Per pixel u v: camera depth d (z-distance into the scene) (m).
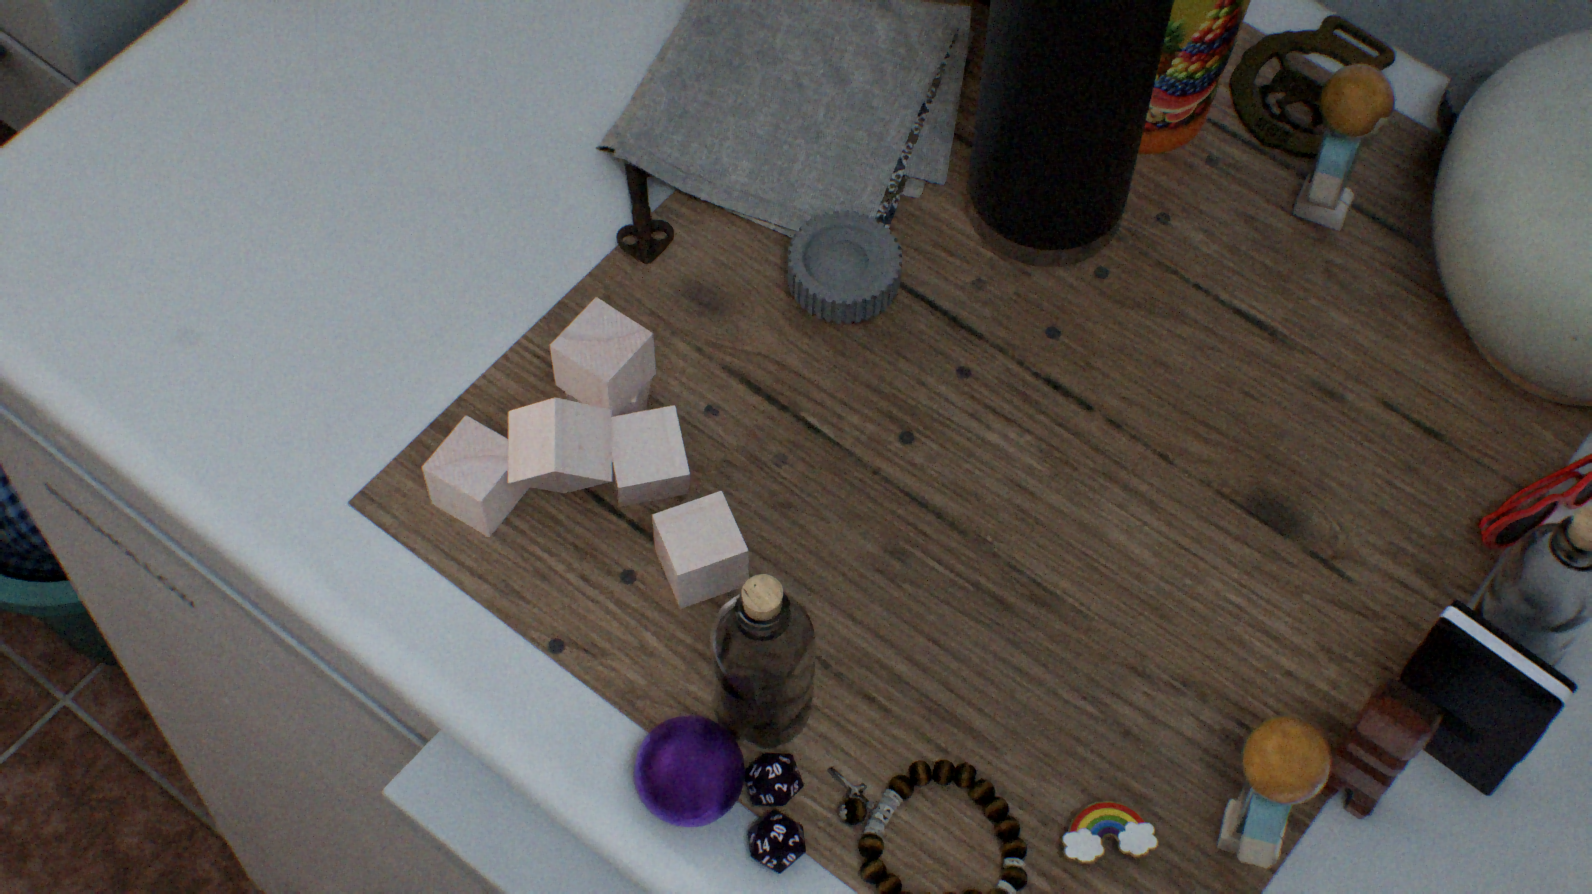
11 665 1.787
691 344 0.954
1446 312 0.975
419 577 0.893
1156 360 0.957
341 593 0.889
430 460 0.885
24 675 1.783
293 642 0.955
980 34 1.050
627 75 1.031
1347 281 0.982
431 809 0.859
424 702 0.873
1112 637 0.888
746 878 0.832
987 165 0.944
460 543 0.901
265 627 0.965
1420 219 1.001
